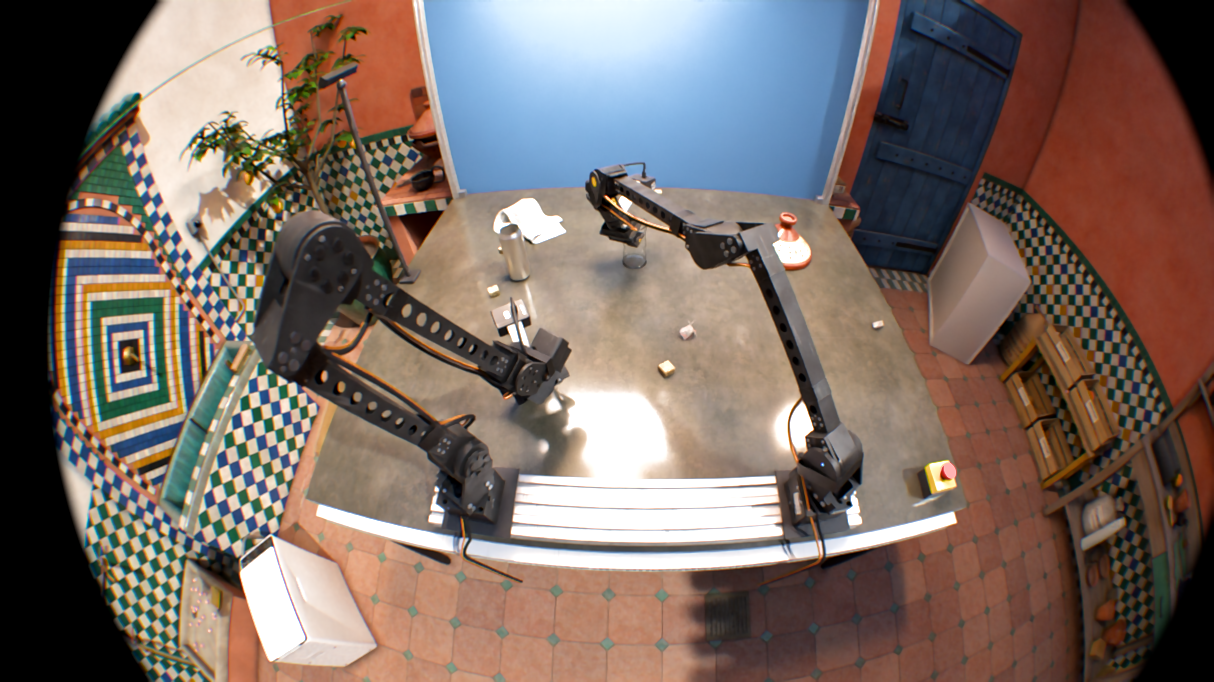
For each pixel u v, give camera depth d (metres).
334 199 2.047
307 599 0.802
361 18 1.165
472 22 0.915
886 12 1.196
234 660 0.567
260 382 1.231
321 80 0.538
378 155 1.861
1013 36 0.990
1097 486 1.077
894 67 1.443
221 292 1.211
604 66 1.093
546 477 0.696
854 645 1.077
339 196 2.037
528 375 0.603
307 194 1.836
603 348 0.949
